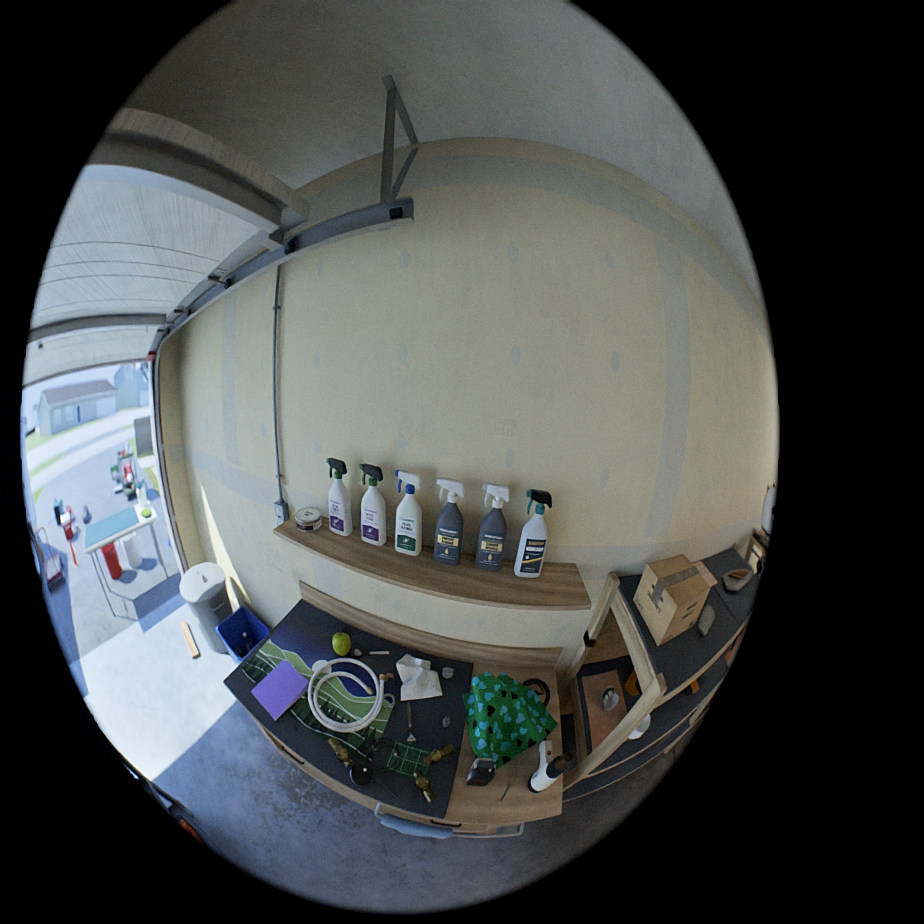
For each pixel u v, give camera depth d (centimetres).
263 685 65.2
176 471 162.3
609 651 64.2
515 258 66.3
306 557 117.4
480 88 38.0
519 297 68.2
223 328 122.3
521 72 25.8
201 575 132.6
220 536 158.8
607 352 58.9
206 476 153.7
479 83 36.0
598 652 66.8
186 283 63.9
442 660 91.2
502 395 74.9
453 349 78.5
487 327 73.5
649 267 44.3
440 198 71.2
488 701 62.1
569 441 68.2
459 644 90.5
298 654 87.0
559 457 70.1
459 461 82.8
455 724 61.3
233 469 133.4
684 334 40.4
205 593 125.0
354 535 95.7
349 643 92.2
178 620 134.3
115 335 66.6
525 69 23.9
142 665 64.5
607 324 57.4
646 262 44.6
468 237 70.6
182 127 11.4
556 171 52.8
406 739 56.9
